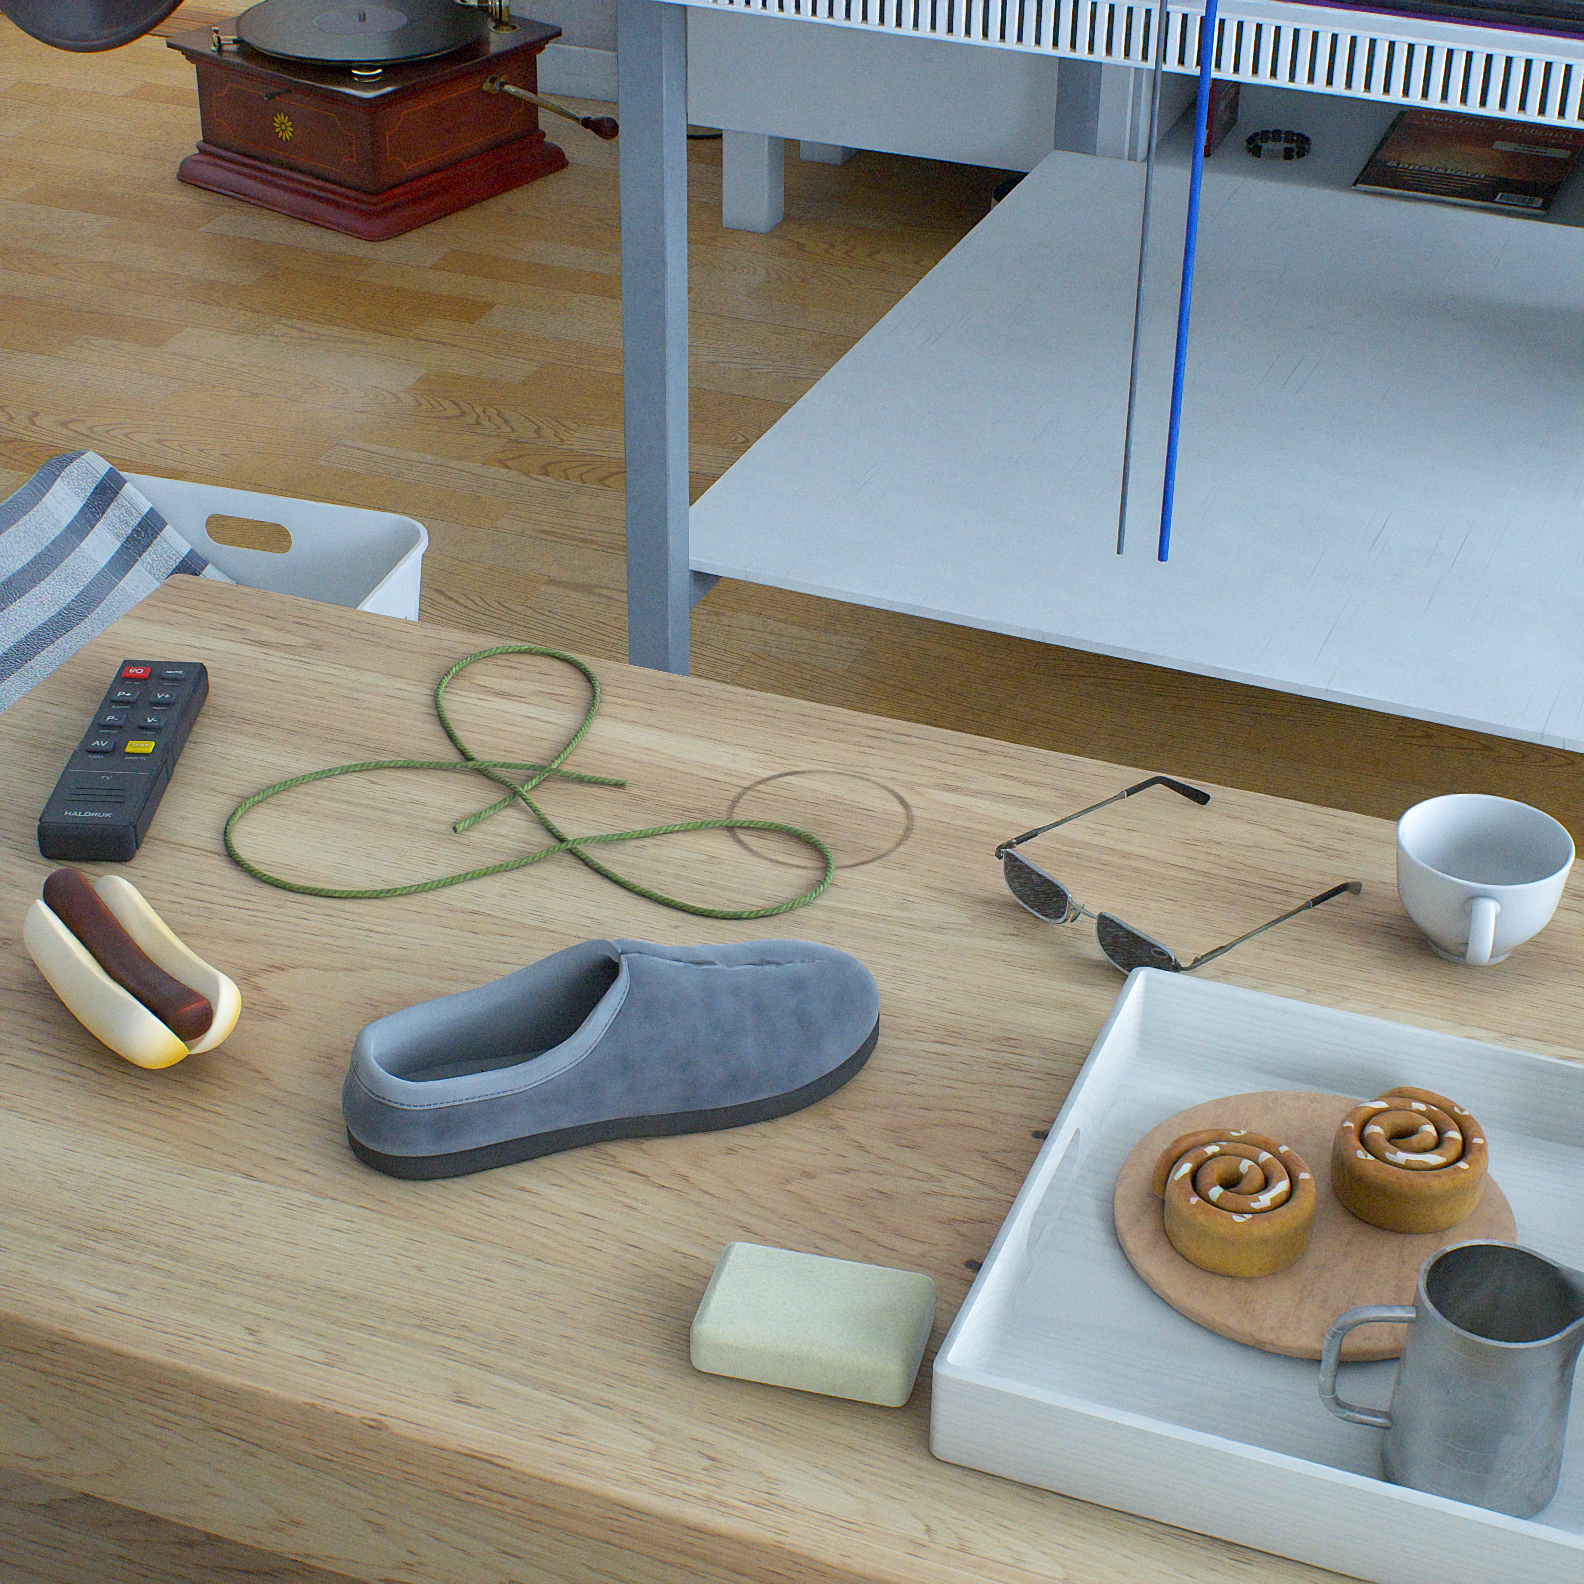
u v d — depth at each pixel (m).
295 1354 1.234
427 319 3.399
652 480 2.323
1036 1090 1.394
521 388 3.237
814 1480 1.175
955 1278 1.279
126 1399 1.316
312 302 3.439
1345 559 2.403
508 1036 1.381
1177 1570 1.136
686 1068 1.345
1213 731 2.621
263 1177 1.332
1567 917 1.524
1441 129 3.500
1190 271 1.979
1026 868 1.511
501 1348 1.238
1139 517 2.464
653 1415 1.205
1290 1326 1.228
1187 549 2.415
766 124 3.523
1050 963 1.483
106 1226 1.302
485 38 3.712
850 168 3.846
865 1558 1.140
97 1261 1.282
